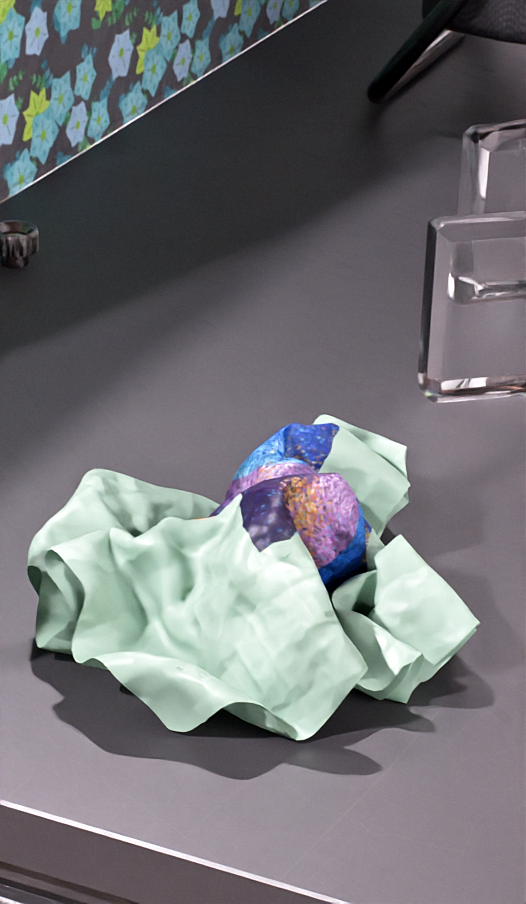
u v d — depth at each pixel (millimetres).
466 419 1560
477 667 1307
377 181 1912
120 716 1255
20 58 1831
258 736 1243
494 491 1478
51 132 1896
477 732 1253
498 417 1564
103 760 1220
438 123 2030
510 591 1376
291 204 1865
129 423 1540
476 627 1342
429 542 1421
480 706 1274
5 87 1821
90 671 1290
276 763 1223
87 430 1529
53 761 1218
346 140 1989
